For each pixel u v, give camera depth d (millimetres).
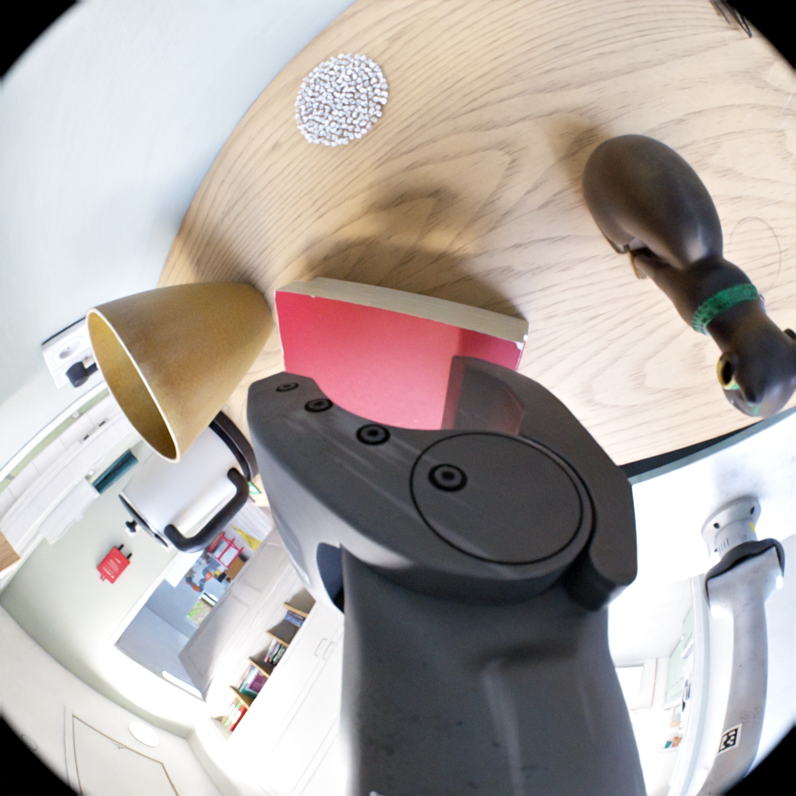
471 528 50
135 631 2483
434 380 200
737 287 55
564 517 52
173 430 175
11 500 546
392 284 228
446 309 193
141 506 323
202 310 203
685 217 63
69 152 74
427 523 51
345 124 158
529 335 208
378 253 217
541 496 57
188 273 309
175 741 872
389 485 59
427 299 218
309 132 174
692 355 158
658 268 100
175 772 510
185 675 2420
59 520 822
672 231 70
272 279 267
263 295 283
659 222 73
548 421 83
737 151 67
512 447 72
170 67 78
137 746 513
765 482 199
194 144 172
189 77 98
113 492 1545
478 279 201
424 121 148
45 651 558
